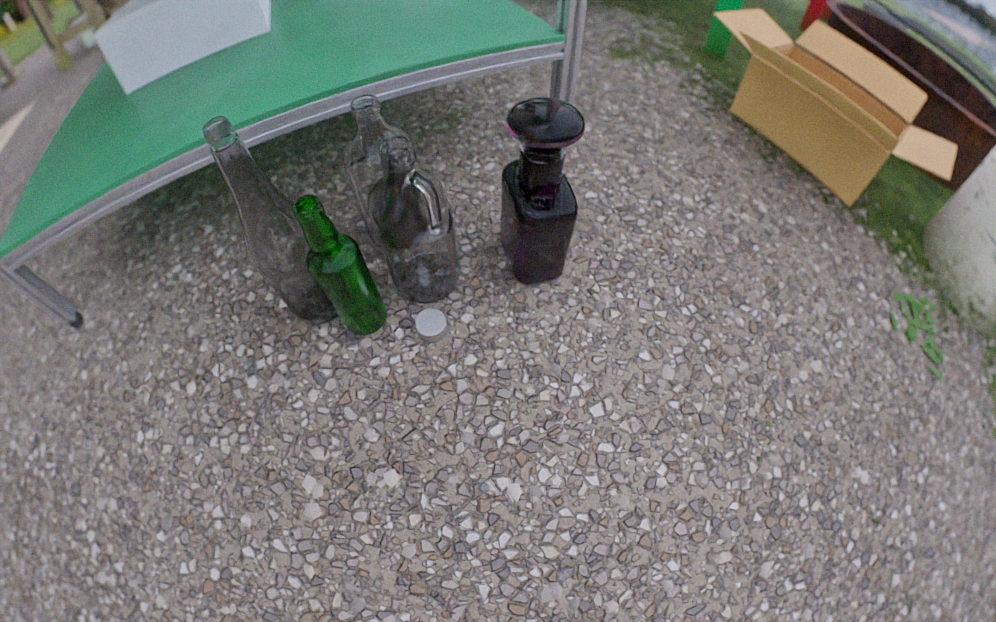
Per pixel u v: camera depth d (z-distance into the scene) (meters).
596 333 0.512
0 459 0.368
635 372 0.479
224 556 0.352
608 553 0.359
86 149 0.464
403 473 0.421
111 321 0.538
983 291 0.409
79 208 0.396
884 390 0.421
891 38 0.942
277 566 0.352
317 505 0.396
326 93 0.469
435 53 0.504
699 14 1.207
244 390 0.477
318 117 0.490
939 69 0.832
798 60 0.758
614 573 0.346
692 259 0.573
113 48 0.484
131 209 0.699
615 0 1.233
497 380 0.482
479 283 0.562
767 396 0.444
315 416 0.459
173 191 0.717
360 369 0.494
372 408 0.465
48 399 0.447
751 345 0.487
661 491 0.393
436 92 0.849
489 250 0.594
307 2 0.710
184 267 0.598
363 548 0.371
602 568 0.350
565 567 0.354
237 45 0.605
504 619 0.325
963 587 0.205
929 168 0.439
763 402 0.440
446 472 0.421
